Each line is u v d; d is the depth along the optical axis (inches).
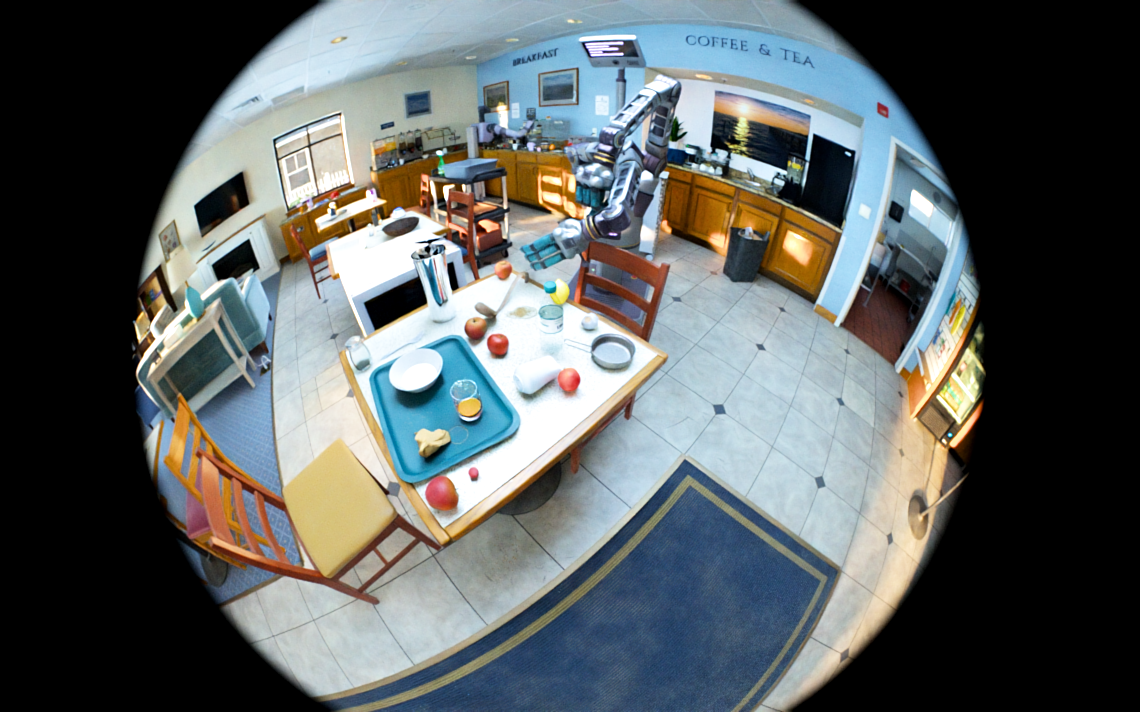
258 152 90.27
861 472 45.50
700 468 53.56
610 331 37.30
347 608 30.56
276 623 21.28
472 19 66.76
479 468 24.27
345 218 89.69
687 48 72.14
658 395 67.60
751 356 76.60
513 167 156.24
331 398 65.65
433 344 34.54
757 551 39.42
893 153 36.98
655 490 50.99
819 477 47.68
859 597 23.43
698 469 53.56
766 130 89.35
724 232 115.78
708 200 113.57
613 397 29.86
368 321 40.84
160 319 54.27
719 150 114.24
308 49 37.84
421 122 162.71
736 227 101.57
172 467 13.16
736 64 63.98
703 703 19.23
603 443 58.99
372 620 30.23
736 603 33.00
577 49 104.43
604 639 31.77
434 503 19.72
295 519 26.21
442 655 28.06
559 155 127.06
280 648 16.88
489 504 21.92
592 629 33.22
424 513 20.90
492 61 144.47
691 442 58.19
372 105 130.35
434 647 29.01
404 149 158.57
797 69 47.39
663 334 83.33
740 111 92.59
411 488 22.42
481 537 44.87
